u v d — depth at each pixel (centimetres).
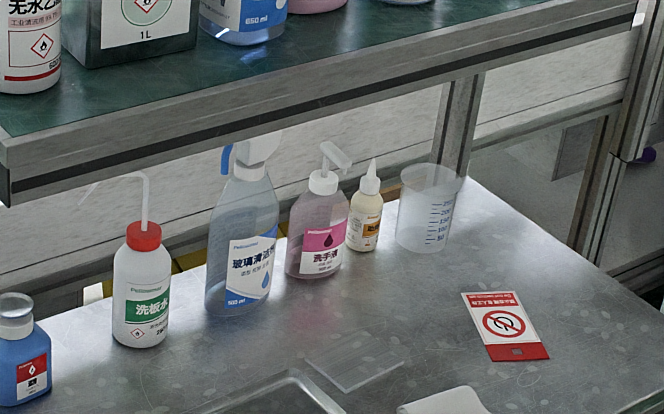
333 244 165.8
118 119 119.9
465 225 181.3
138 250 147.0
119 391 146.7
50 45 120.2
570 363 159.2
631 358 161.2
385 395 150.9
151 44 128.9
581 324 165.8
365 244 172.8
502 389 154.0
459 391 150.0
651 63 223.0
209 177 178.4
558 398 153.7
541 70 211.8
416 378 154.0
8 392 141.4
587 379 157.1
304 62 132.5
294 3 140.3
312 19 140.6
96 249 172.3
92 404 144.6
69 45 128.2
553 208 297.4
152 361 151.4
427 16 144.3
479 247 177.4
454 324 163.1
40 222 164.4
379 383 152.5
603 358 160.7
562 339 162.9
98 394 146.0
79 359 150.4
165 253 149.4
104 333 154.6
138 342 152.3
